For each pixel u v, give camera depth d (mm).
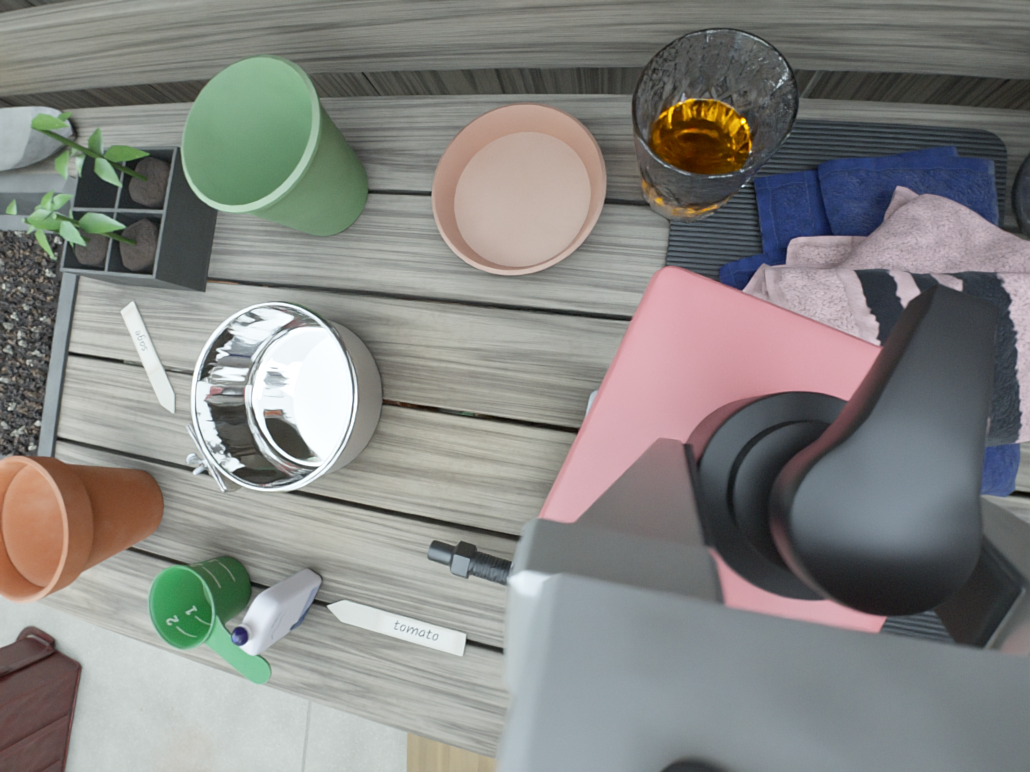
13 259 539
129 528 387
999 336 218
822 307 247
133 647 1461
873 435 53
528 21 323
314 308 403
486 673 358
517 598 51
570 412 354
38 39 395
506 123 361
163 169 385
